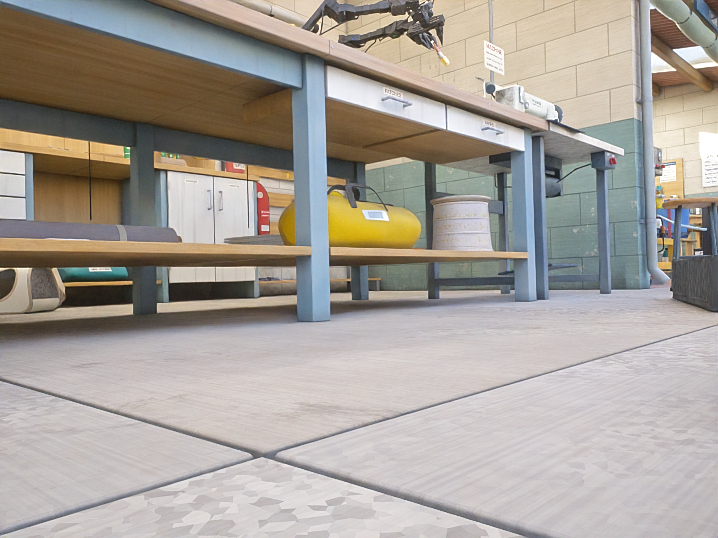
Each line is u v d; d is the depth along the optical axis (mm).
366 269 3359
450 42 4967
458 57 4913
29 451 451
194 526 303
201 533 294
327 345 1102
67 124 2231
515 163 2668
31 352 1128
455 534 285
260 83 1981
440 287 5037
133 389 699
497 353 930
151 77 1902
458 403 574
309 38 1645
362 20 5644
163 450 441
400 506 321
